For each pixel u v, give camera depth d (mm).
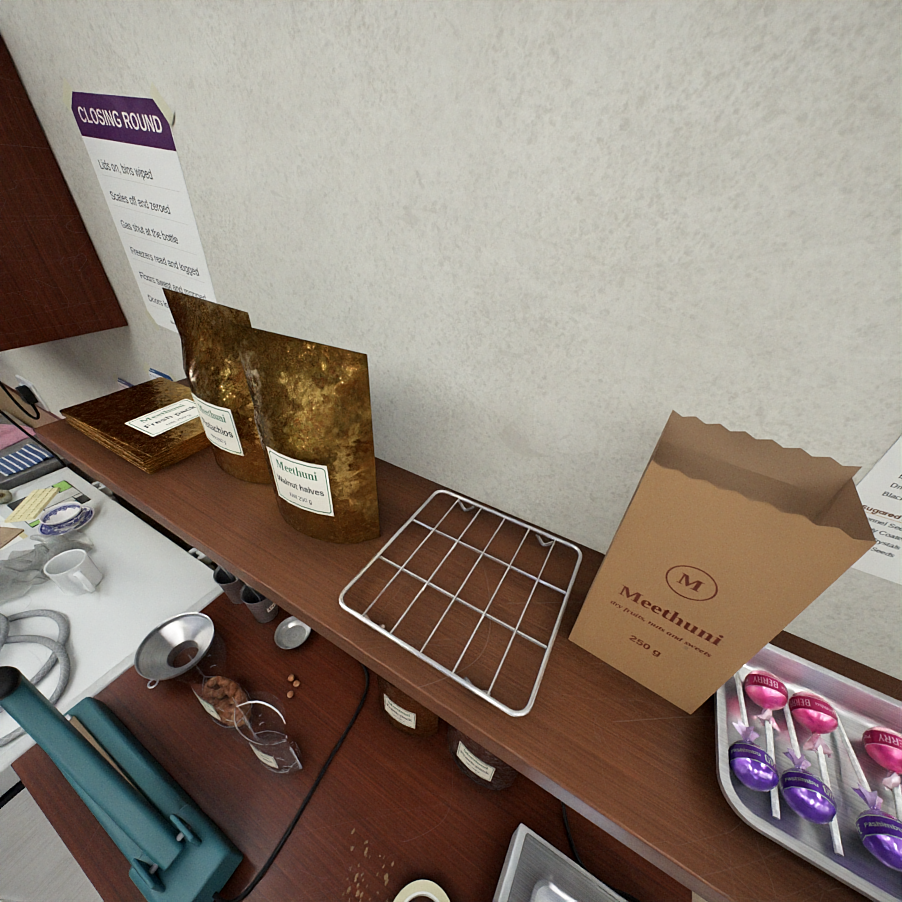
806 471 225
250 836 605
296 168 369
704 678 264
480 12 246
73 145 524
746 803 246
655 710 288
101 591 992
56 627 908
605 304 293
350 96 312
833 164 205
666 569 242
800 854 212
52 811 612
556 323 319
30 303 583
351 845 605
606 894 510
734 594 222
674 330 279
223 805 632
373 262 378
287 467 354
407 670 300
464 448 439
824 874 223
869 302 224
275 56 326
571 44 233
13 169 527
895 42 179
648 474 219
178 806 588
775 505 243
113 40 403
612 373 316
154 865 503
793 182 215
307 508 376
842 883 220
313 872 578
